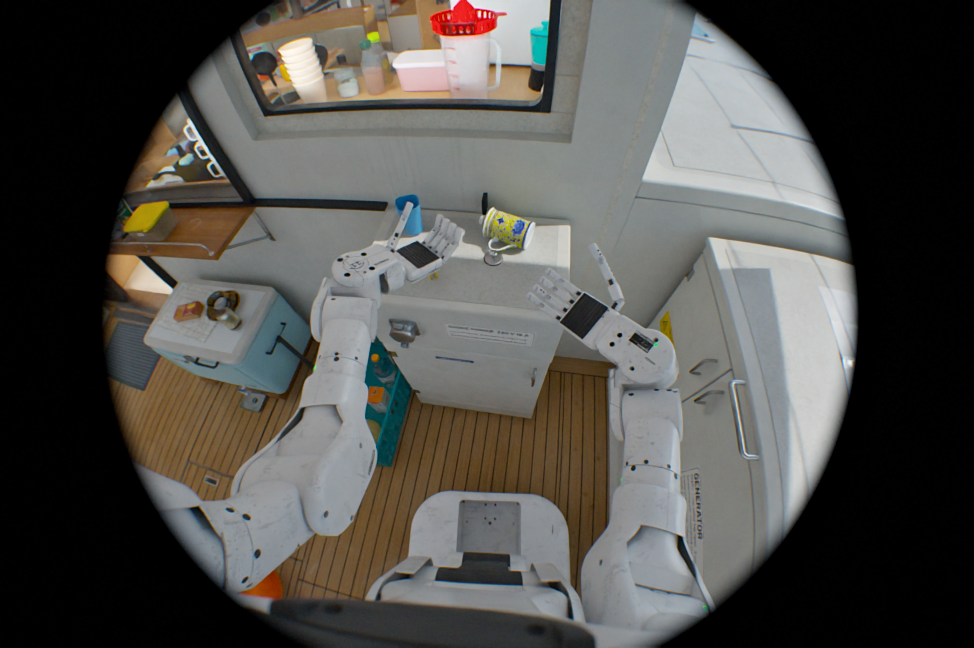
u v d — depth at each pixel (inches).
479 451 58.46
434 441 59.73
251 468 13.40
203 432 61.48
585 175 32.26
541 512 40.14
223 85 27.96
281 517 10.89
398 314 34.55
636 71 23.30
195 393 66.21
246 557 8.80
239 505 10.13
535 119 29.82
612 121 27.16
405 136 31.62
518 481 55.49
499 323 32.82
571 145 29.81
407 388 62.34
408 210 27.32
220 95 28.95
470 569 16.85
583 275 45.19
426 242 27.95
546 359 38.22
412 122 31.87
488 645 3.17
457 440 59.65
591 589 12.70
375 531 51.94
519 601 8.63
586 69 23.96
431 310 31.82
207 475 56.90
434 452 58.68
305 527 11.87
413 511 53.54
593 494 53.67
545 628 3.62
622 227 37.02
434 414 62.40
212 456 58.84
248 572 8.73
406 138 31.78
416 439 60.04
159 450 59.12
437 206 38.82
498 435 59.81
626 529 13.72
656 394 18.05
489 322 32.97
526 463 57.01
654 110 25.58
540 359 38.48
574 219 37.25
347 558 49.69
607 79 24.29
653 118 26.17
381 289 25.67
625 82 24.20
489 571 16.61
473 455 58.14
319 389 16.96
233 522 9.14
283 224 45.59
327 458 13.33
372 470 16.32
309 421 16.14
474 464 57.31
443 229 27.40
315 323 19.87
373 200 39.48
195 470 57.33
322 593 46.66
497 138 30.57
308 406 16.59
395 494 55.08
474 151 32.00
